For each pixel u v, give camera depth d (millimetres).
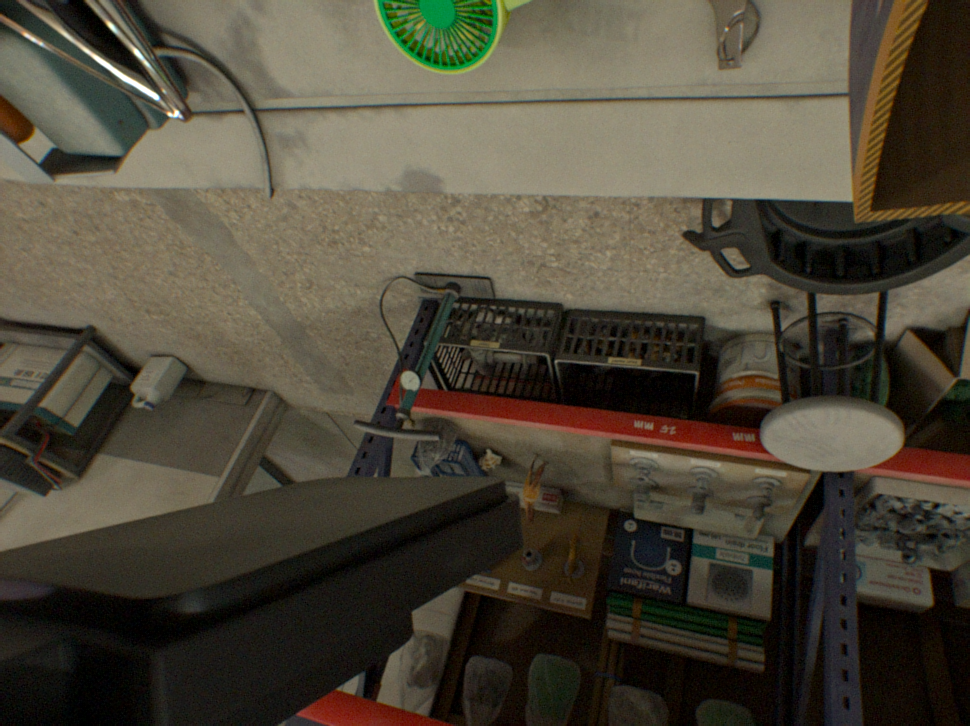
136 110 439
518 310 1891
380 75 433
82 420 3037
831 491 1384
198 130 514
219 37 440
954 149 226
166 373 2807
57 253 2328
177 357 2862
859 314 1558
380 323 2166
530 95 416
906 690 1849
